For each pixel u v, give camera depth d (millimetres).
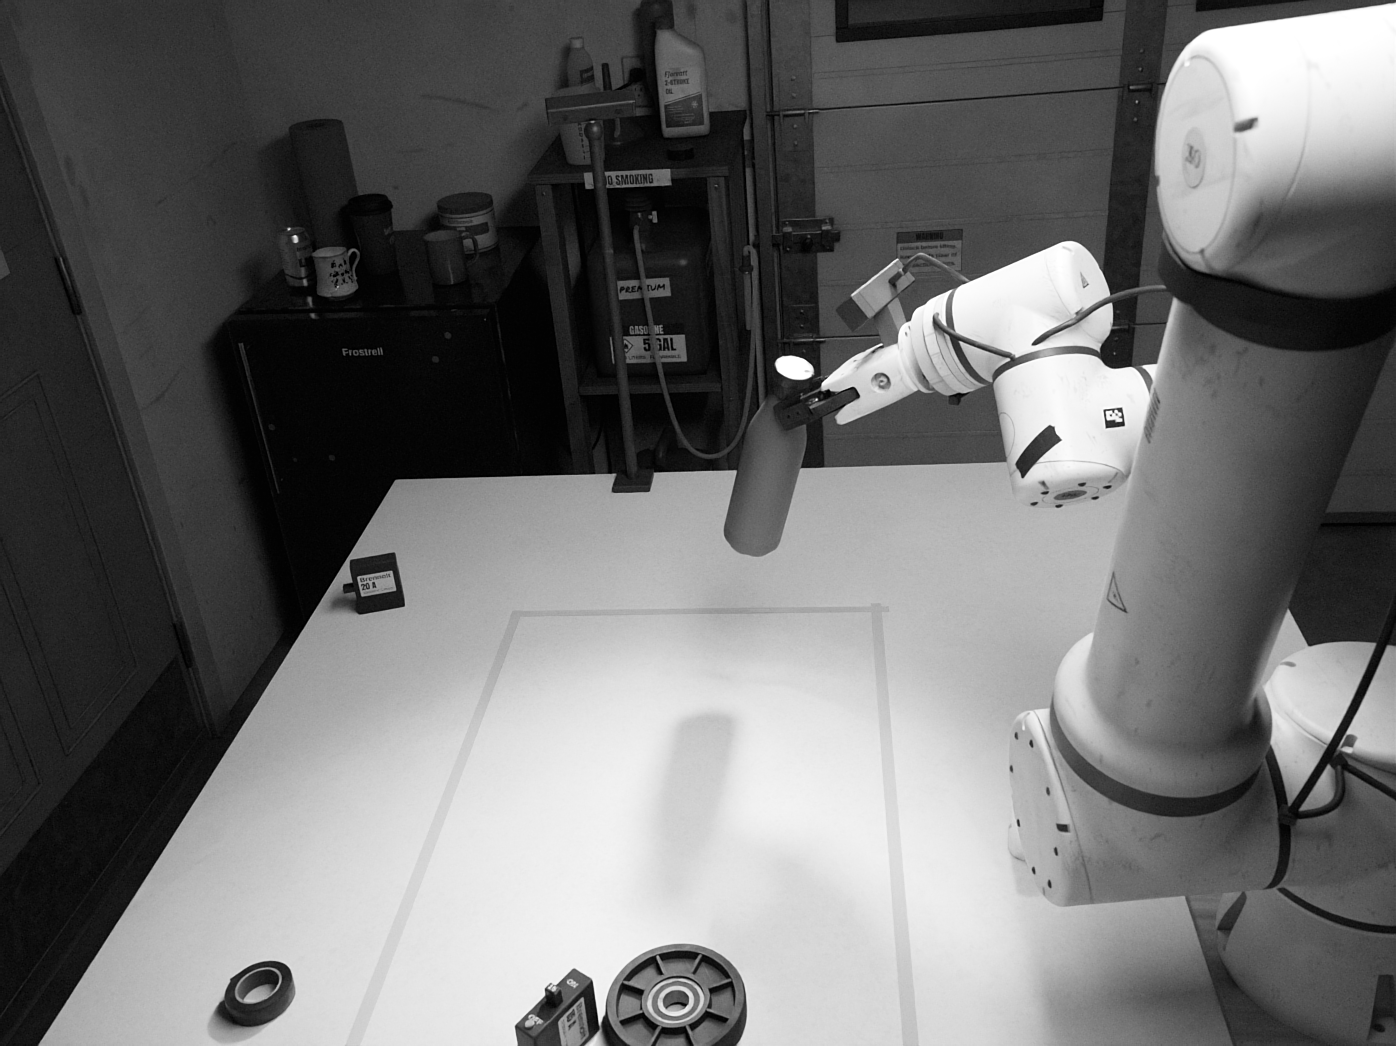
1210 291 768
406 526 2154
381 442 2954
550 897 1427
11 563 2387
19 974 2419
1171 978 1285
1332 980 1187
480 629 1879
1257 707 1057
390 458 2970
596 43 3132
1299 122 683
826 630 1811
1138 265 3187
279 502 3053
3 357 2383
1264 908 1224
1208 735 1017
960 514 2053
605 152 2914
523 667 1791
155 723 2824
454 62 3187
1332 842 1108
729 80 3138
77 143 2611
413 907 1432
